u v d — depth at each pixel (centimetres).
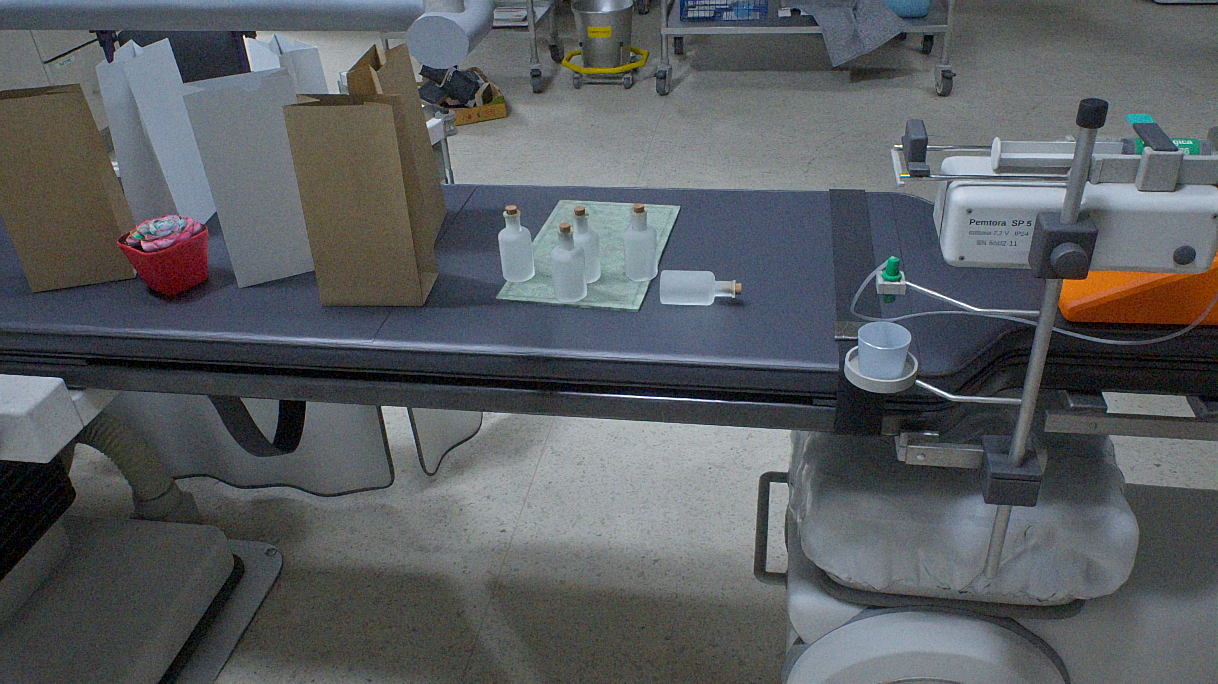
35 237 122.6
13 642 175.4
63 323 118.8
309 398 116.5
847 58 429.1
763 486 152.5
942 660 124.0
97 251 125.1
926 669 125.0
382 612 192.7
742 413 107.3
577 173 376.2
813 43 506.8
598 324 111.8
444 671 179.8
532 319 113.5
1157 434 107.1
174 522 204.2
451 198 144.2
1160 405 235.7
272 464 221.4
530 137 411.9
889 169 364.0
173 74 135.5
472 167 386.9
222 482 229.3
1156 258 85.7
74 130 117.8
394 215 111.8
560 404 110.8
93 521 202.0
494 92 441.5
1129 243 85.4
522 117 433.6
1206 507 139.0
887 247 124.2
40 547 186.4
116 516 221.1
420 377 114.1
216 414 214.4
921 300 112.6
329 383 115.0
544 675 177.9
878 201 135.9
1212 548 132.5
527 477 225.2
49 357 120.6
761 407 106.6
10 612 179.7
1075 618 126.7
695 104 436.3
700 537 205.8
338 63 520.8
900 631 125.4
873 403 103.4
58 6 91.2
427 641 186.0
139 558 192.0
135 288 125.2
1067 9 536.6
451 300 118.3
